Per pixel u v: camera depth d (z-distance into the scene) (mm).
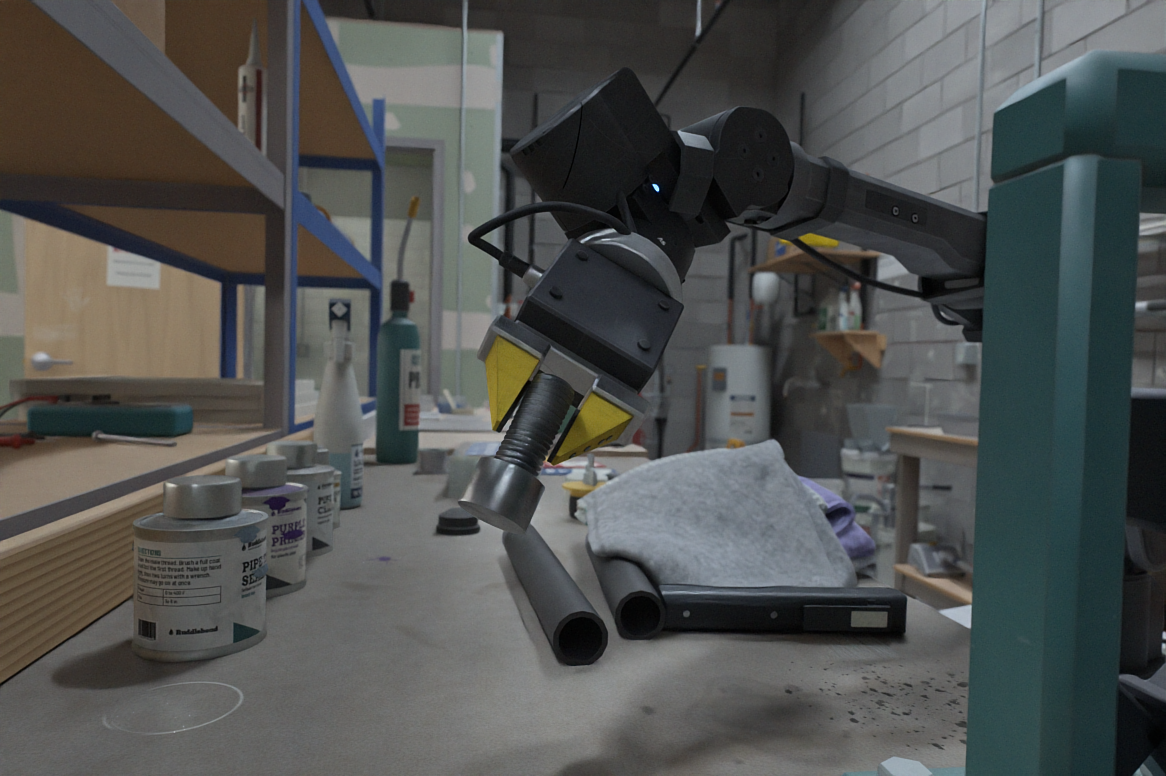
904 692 434
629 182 415
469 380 4125
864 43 5127
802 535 628
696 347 6623
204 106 833
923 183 4412
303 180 6138
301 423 1334
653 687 431
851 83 5292
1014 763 216
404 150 4076
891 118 4769
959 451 3043
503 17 6316
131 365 3740
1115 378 201
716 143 439
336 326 925
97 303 3683
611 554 589
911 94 4557
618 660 470
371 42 4001
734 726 386
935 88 4319
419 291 6276
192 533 451
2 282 3808
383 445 1379
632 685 433
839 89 5467
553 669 454
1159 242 2869
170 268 3780
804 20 6084
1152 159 200
